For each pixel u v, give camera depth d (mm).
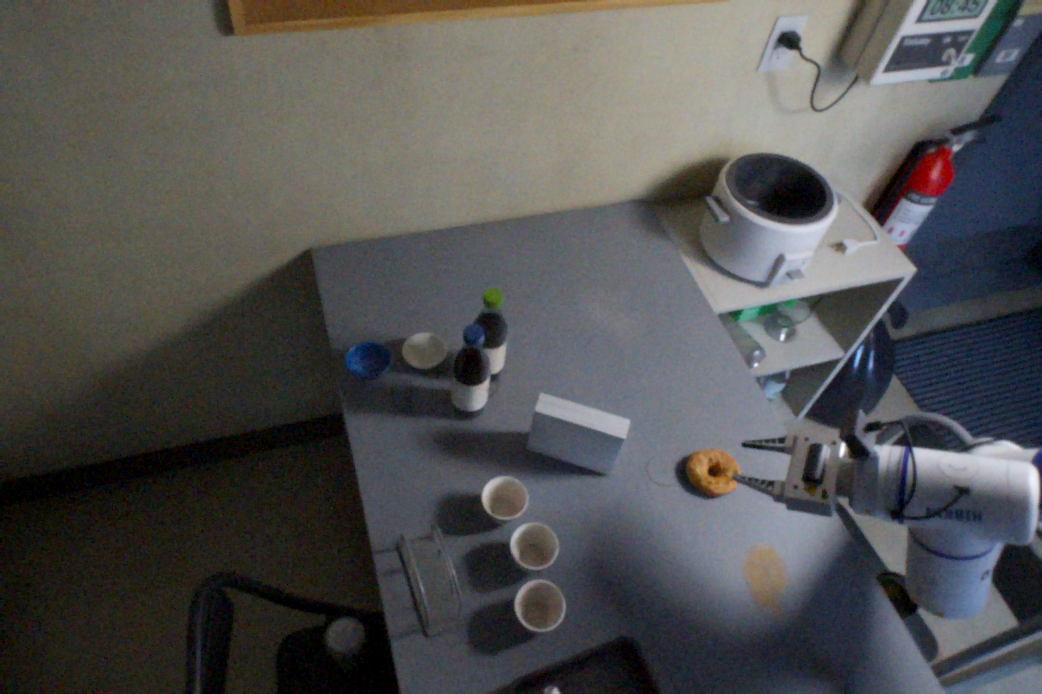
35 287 1332
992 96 1741
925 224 2338
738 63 1420
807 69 1488
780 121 1585
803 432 1015
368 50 1165
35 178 1165
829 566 1142
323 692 1221
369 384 1269
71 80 1062
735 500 1198
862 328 1786
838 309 1855
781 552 1149
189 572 1764
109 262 1338
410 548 1092
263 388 1773
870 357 2017
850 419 888
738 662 1039
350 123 1261
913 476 846
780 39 1394
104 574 1742
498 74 1274
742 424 1292
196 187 1269
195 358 1614
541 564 1091
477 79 1269
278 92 1175
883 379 2065
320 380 1818
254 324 1586
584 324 1399
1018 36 1536
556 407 1127
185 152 1209
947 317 2542
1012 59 1587
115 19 1015
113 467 1836
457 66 1237
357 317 1357
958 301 2595
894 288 1663
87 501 1847
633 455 1232
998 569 1263
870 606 1109
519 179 1485
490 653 1015
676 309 1446
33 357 1466
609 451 1145
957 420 2264
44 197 1196
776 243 1427
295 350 1697
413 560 991
